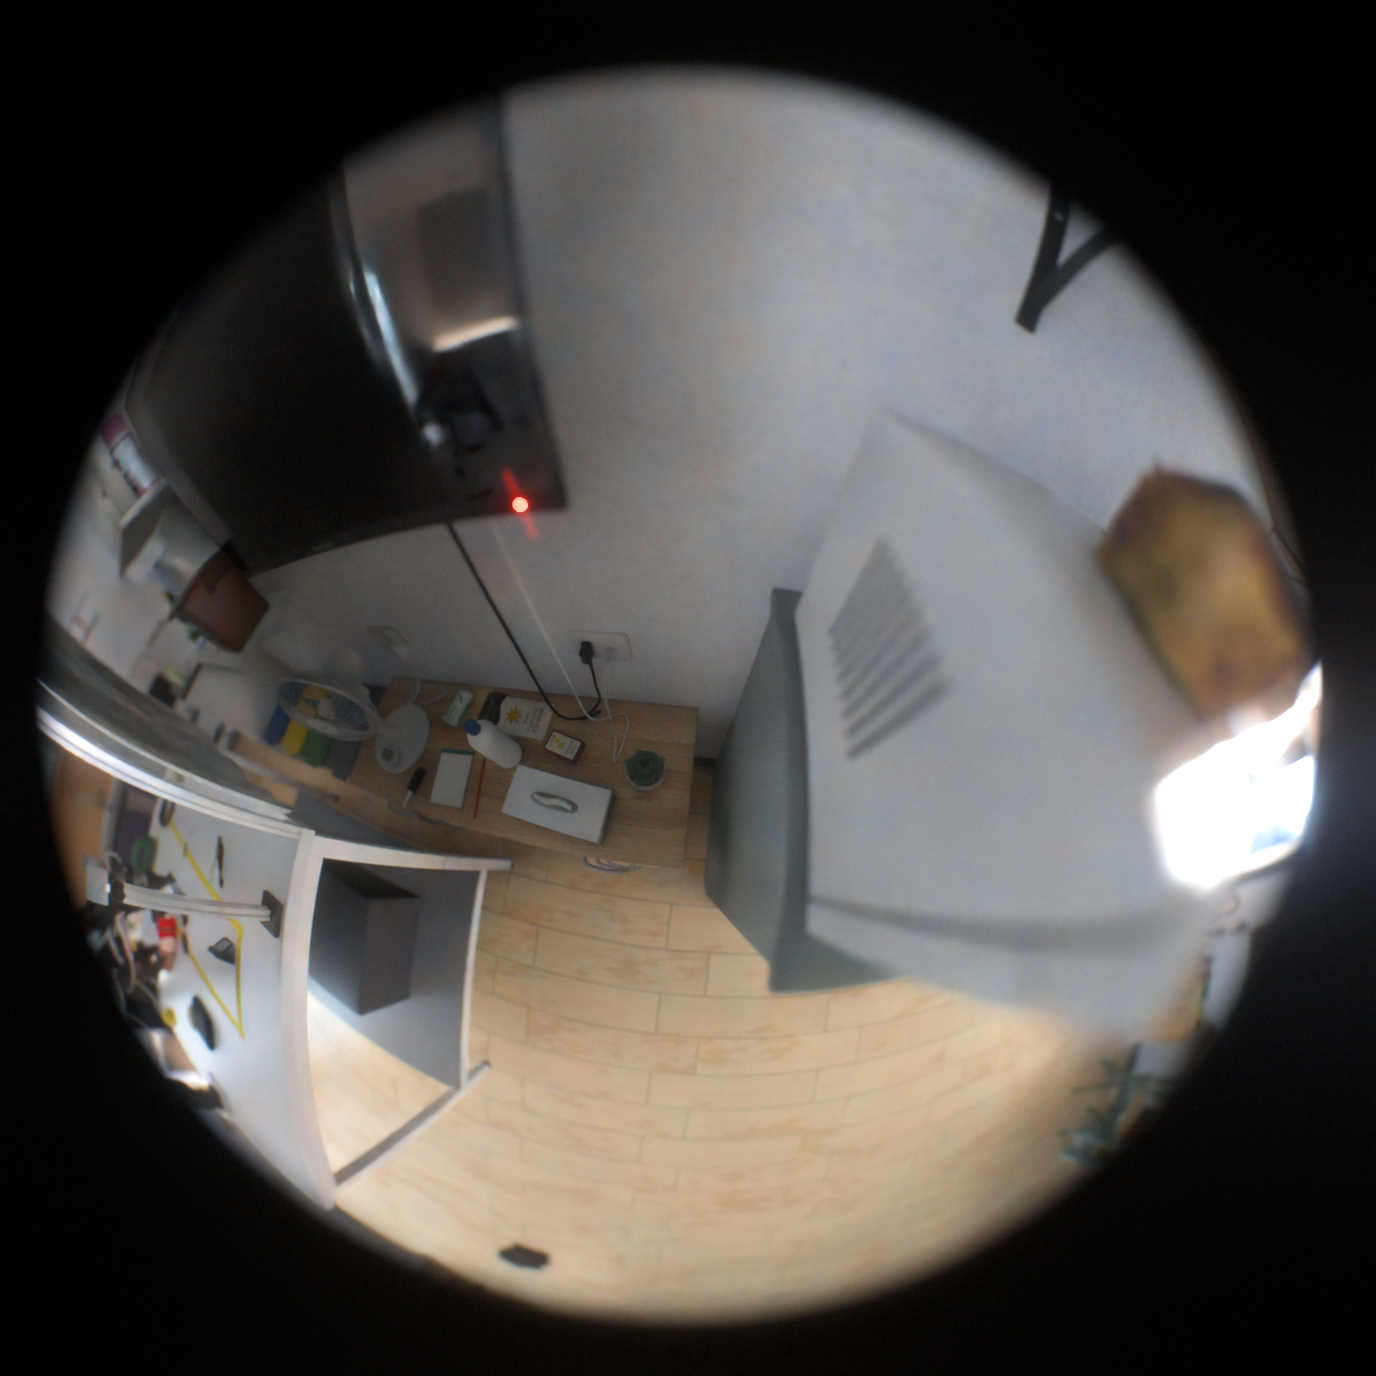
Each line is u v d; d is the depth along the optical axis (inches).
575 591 18.89
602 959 34.38
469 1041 25.49
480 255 2.23
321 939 17.44
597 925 36.73
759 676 20.86
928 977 3.35
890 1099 19.80
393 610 21.16
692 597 18.56
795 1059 26.26
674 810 26.26
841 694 9.40
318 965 15.70
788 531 13.77
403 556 16.05
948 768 4.46
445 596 19.64
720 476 11.80
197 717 28.86
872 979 7.96
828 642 10.73
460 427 6.24
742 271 4.62
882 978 7.92
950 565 4.54
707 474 11.79
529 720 29.78
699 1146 18.66
